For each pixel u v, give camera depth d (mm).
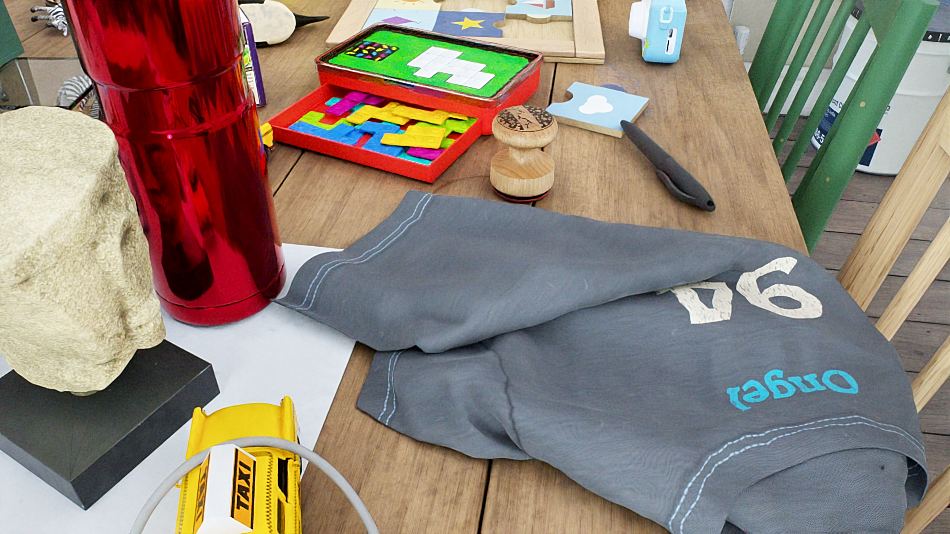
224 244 371
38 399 333
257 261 392
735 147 572
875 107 601
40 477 322
